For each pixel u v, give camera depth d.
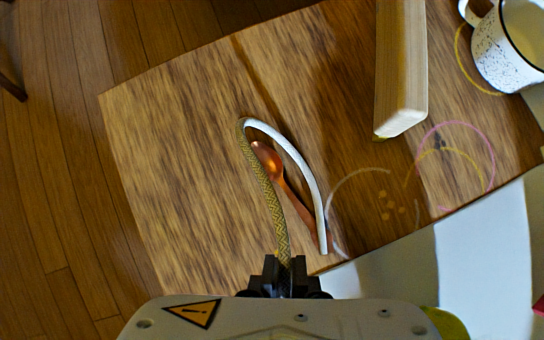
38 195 1.132
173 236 0.324
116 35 1.174
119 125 0.332
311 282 0.176
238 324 0.102
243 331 0.098
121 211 1.125
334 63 0.334
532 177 0.322
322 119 0.330
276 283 0.160
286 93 0.333
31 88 1.166
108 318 1.095
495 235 0.317
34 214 1.127
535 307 0.303
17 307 1.098
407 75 0.224
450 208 0.322
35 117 1.156
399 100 0.225
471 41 0.326
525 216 0.318
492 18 0.275
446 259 0.316
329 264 0.320
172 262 0.322
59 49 1.175
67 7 1.190
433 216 0.322
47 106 1.158
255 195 0.326
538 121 0.327
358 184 0.325
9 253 1.116
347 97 0.332
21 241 1.119
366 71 0.333
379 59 0.285
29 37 1.185
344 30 0.337
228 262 0.321
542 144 0.326
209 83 0.334
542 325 0.307
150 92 0.335
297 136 0.329
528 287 0.312
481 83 0.332
